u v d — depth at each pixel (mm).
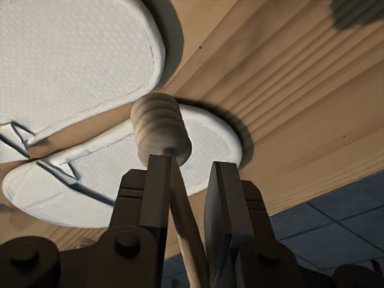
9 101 238
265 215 94
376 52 162
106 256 68
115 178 294
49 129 254
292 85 187
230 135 219
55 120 245
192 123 218
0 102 241
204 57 185
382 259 1829
